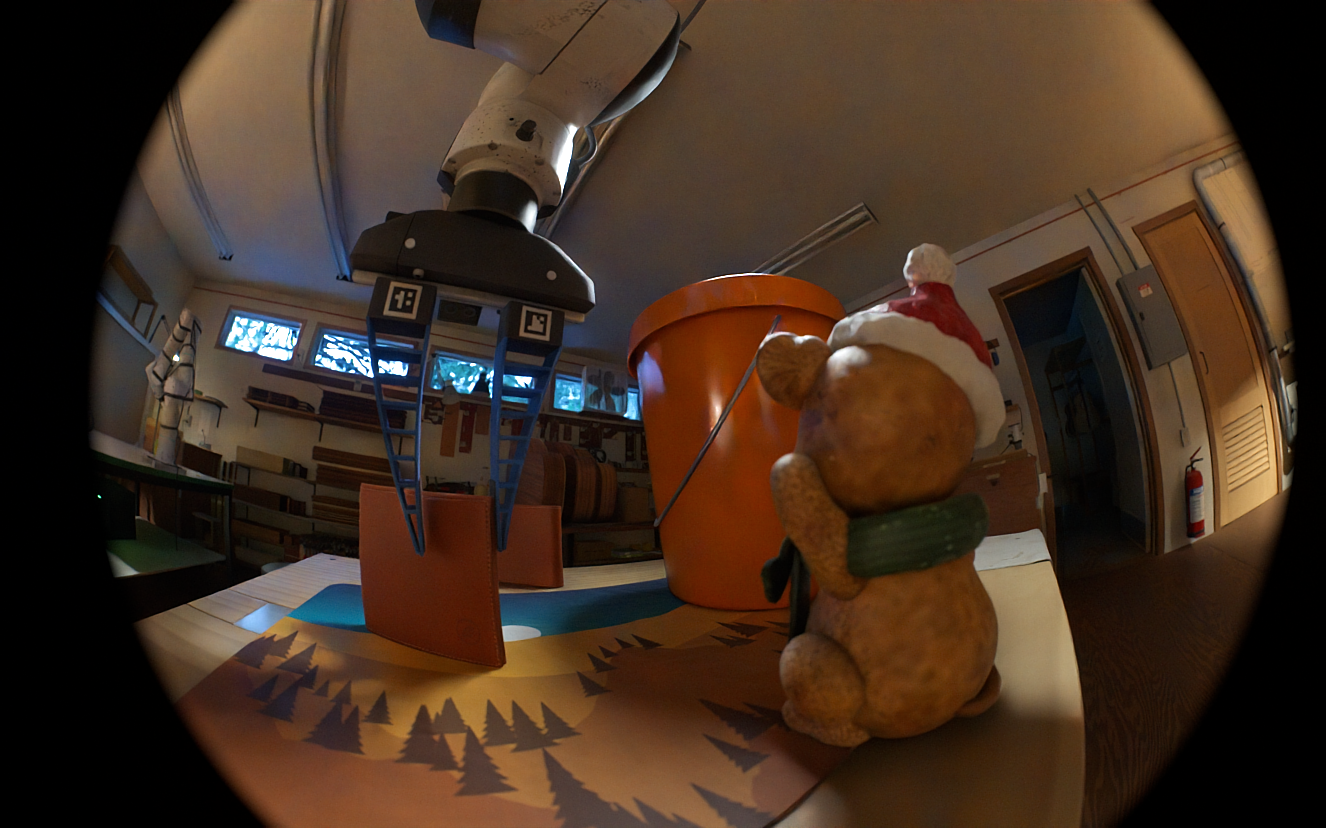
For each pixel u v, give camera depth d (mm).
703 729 89
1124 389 1005
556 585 325
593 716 96
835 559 88
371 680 70
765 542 242
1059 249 1313
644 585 347
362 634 105
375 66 543
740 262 2307
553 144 165
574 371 3536
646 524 1512
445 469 2449
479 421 2723
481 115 138
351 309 2087
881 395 92
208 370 847
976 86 786
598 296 2606
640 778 60
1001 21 394
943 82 842
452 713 74
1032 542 213
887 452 89
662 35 127
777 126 1275
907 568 77
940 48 680
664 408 300
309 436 1647
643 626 213
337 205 1114
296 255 1280
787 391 124
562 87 151
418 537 124
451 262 140
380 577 125
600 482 1442
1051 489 1311
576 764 64
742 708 103
